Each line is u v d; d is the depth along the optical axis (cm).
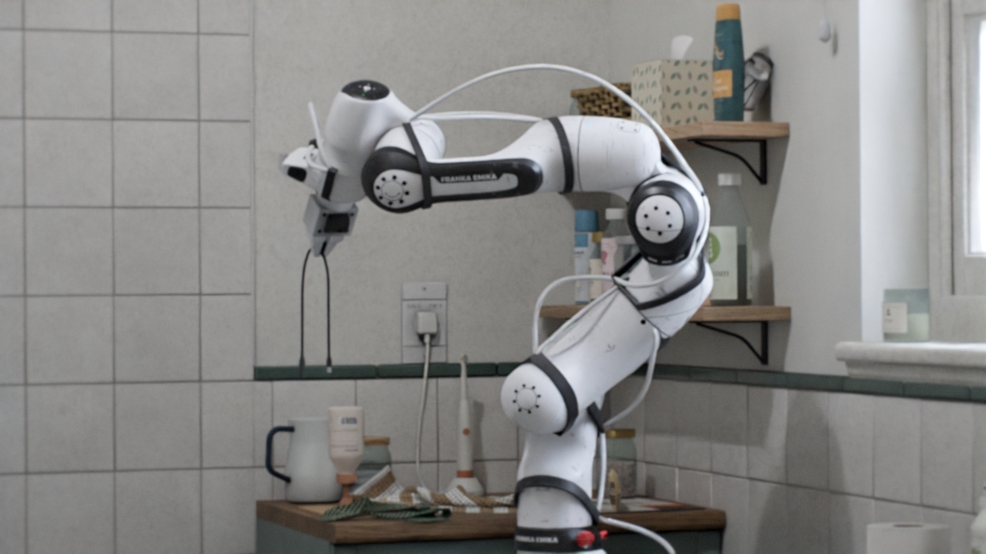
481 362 496.8
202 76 480.4
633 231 390.4
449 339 495.6
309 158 404.8
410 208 395.7
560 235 502.7
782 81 433.2
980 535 347.3
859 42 407.0
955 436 377.4
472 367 495.7
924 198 410.1
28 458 469.9
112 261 475.2
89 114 473.9
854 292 409.0
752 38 444.3
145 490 476.5
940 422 381.6
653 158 395.5
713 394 458.3
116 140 475.4
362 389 489.4
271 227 485.0
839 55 413.5
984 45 401.9
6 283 469.0
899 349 388.7
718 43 432.6
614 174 394.8
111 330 474.8
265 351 484.5
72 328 472.6
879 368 397.2
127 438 475.5
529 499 401.7
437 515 447.7
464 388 487.0
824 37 412.6
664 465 479.8
